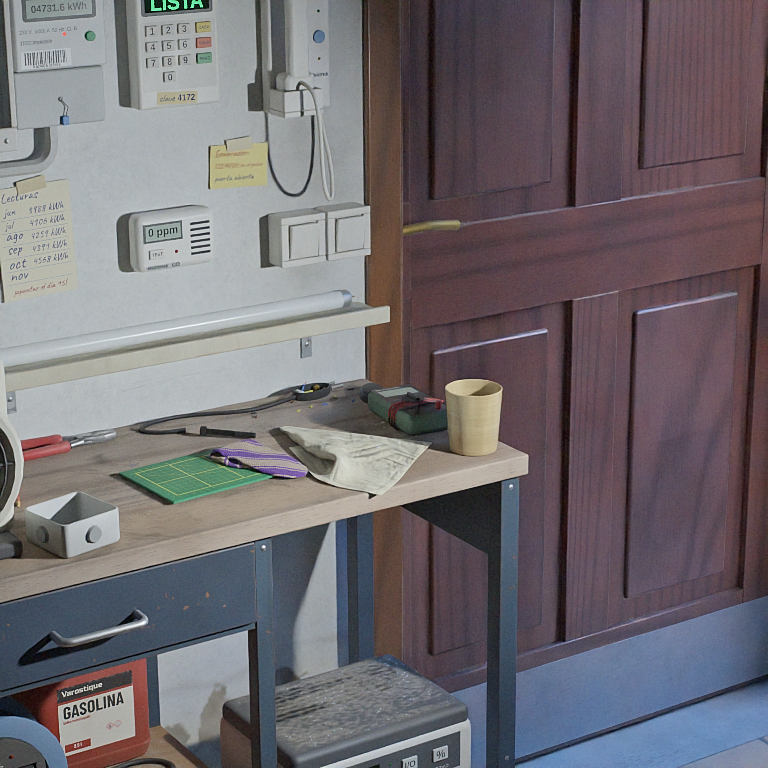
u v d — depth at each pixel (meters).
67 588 2.214
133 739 2.643
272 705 2.426
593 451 3.389
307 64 2.625
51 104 2.442
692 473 3.544
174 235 2.604
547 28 3.104
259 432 2.631
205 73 2.572
